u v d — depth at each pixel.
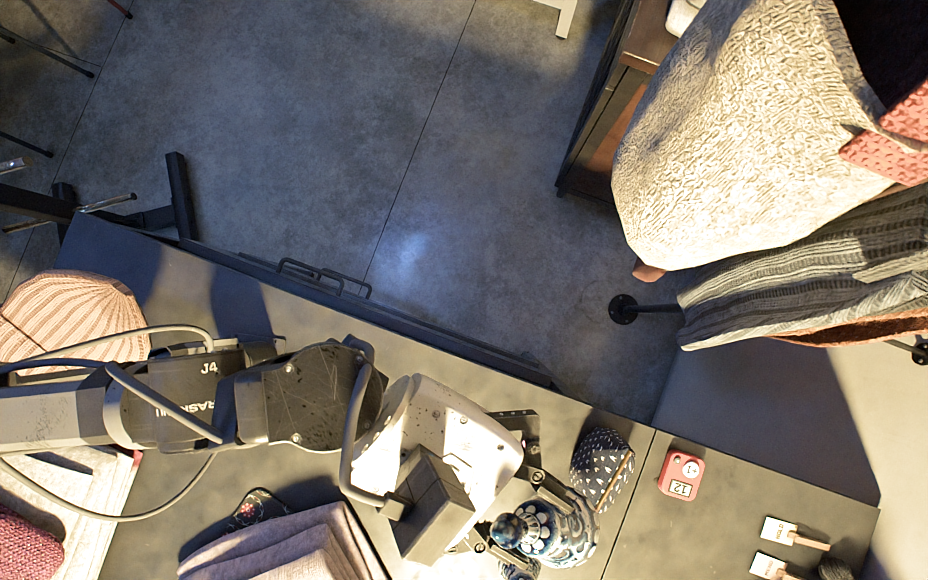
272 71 1.771
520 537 0.298
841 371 0.890
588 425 0.701
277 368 0.219
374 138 1.752
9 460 0.611
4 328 0.563
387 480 0.291
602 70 1.160
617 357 1.699
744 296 0.436
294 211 1.736
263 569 0.617
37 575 0.582
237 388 0.215
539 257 1.723
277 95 1.764
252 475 0.697
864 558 0.687
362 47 1.775
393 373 0.707
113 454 0.670
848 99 0.166
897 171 0.172
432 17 1.782
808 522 0.691
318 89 1.765
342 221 1.733
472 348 0.914
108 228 0.722
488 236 1.728
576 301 1.712
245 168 1.747
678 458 0.672
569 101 1.760
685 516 0.692
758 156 0.242
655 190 0.301
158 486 0.696
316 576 0.588
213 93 1.766
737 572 0.686
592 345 1.702
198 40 1.780
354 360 0.233
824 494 0.693
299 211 1.736
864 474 0.756
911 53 0.251
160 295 0.715
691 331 0.548
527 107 1.758
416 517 0.229
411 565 0.689
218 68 1.772
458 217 1.733
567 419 0.702
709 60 0.255
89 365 0.285
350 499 0.695
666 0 0.712
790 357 1.058
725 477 0.696
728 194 0.266
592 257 1.722
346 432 0.219
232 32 1.781
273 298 0.714
